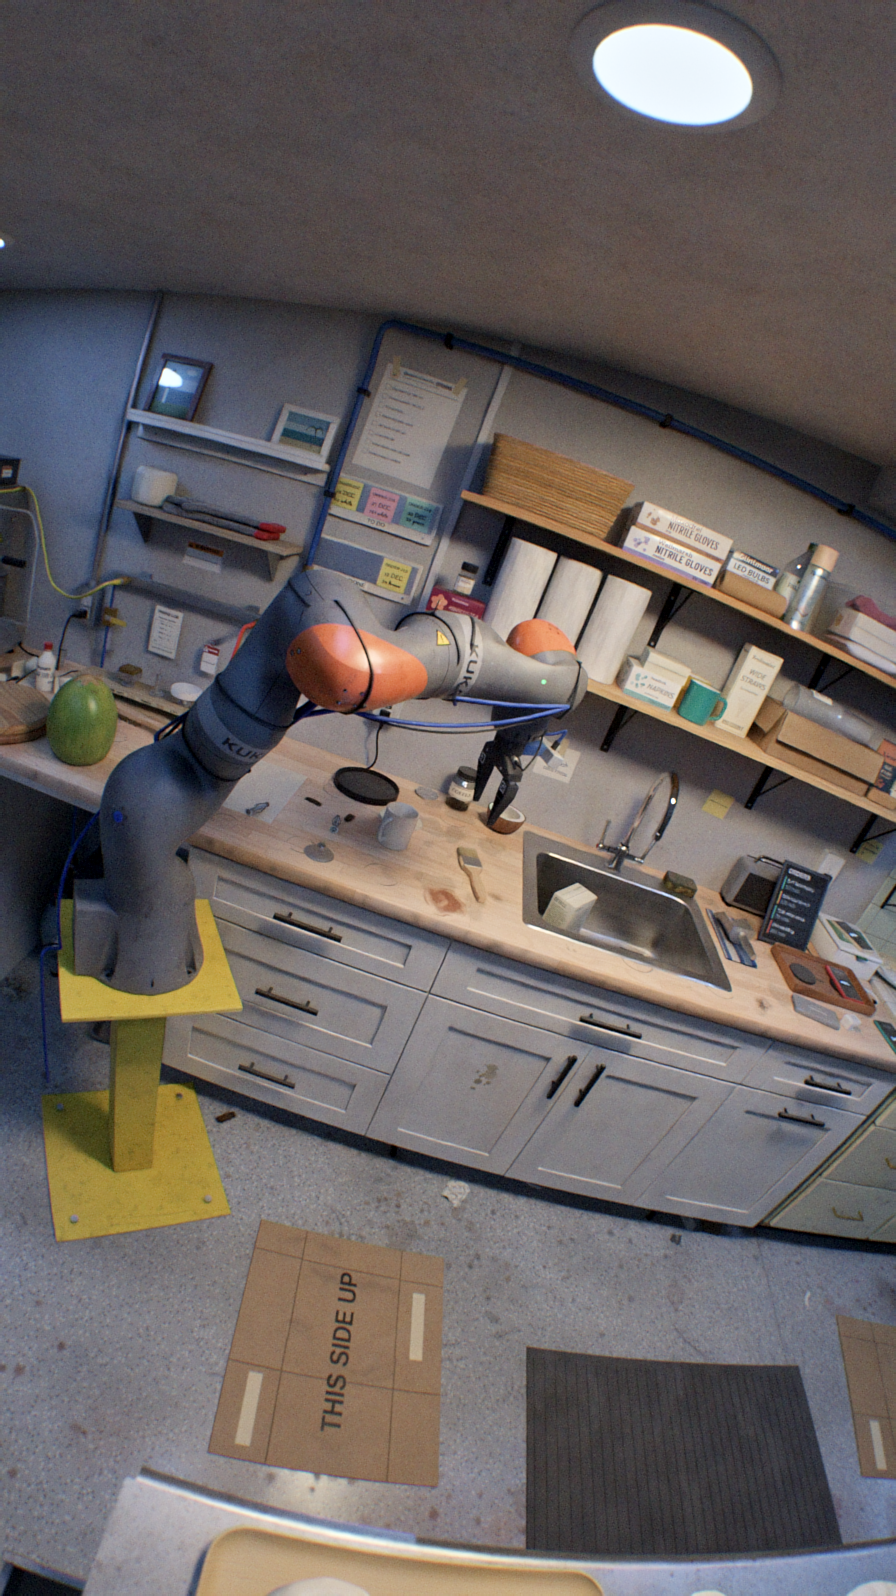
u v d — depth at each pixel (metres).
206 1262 1.370
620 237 0.746
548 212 0.724
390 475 1.606
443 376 1.488
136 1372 1.081
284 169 0.706
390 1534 0.437
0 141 0.592
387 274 1.119
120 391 1.542
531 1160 1.737
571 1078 1.590
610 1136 1.680
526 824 1.972
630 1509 1.077
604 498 1.392
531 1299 1.552
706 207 0.598
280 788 1.651
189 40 0.410
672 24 0.311
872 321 0.728
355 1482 1.025
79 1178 1.413
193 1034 1.659
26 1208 1.294
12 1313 1.074
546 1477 1.121
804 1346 1.569
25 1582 0.430
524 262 0.926
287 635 0.840
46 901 2.016
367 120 0.558
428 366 1.480
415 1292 1.478
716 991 1.500
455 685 0.977
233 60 0.447
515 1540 0.981
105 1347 1.101
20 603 1.824
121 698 1.759
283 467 1.604
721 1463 1.208
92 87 0.485
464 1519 1.004
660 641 1.725
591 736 1.856
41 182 0.742
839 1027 1.507
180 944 1.151
